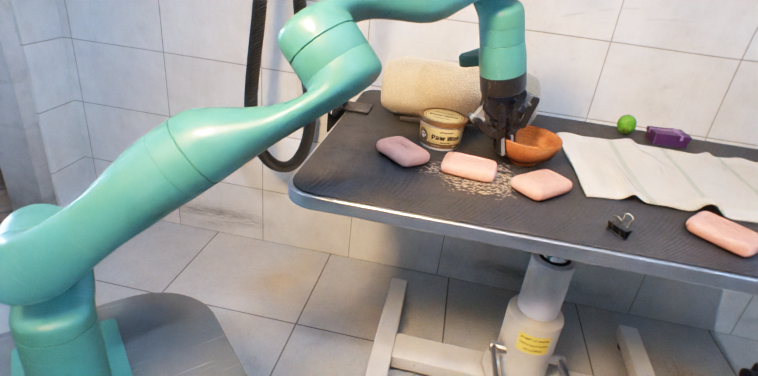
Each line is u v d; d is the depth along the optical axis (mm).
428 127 905
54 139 1497
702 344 1421
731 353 1402
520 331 1066
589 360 1319
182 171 531
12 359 775
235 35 1353
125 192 527
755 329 1448
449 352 1215
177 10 1353
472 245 1507
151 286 1400
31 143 1429
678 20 1132
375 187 760
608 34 1174
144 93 1489
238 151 543
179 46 1400
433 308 1438
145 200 534
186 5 1342
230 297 1393
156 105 1500
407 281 1449
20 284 530
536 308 1042
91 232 532
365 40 554
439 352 1212
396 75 998
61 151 1534
